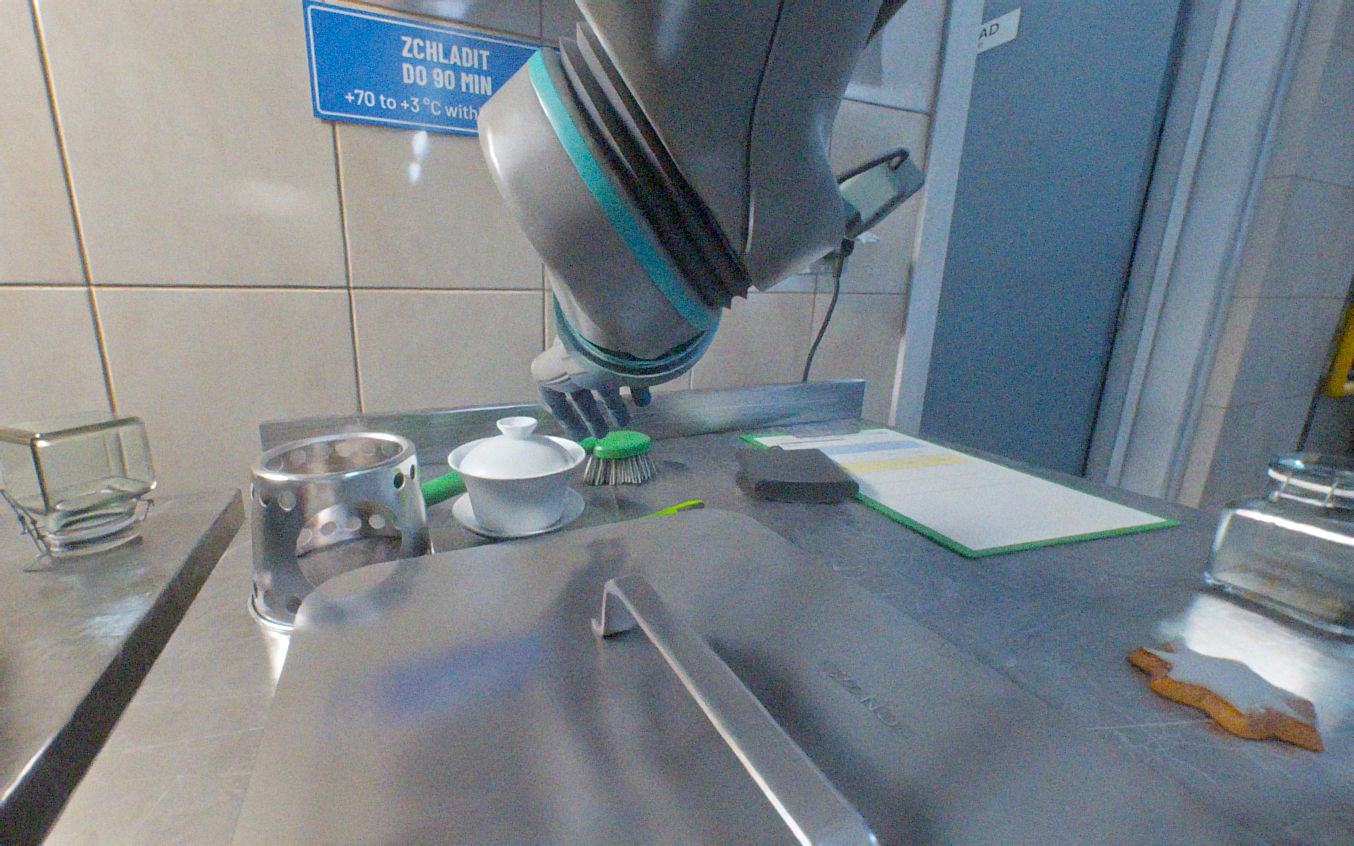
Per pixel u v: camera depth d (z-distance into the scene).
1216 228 1.189
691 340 0.184
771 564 0.278
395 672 0.197
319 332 0.529
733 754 0.164
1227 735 0.220
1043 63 1.434
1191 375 1.245
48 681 0.244
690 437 0.665
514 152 0.103
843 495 0.454
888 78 0.732
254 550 0.290
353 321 0.540
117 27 0.427
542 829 0.140
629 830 0.140
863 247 0.779
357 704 0.182
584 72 0.100
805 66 0.081
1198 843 0.137
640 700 0.185
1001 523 0.414
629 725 0.174
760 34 0.073
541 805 0.147
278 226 0.497
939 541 0.387
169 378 0.490
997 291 1.584
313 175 0.500
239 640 0.274
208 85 0.457
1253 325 1.213
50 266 0.442
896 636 0.220
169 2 0.436
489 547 0.292
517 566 0.274
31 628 0.282
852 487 0.452
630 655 0.208
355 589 0.250
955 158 0.807
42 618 0.290
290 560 0.277
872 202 0.172
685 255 0.105
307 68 0.481
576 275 0.106
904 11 0.719
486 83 0.537
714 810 0.146
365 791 0.151
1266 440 1.383
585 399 0.339
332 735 0.169
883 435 0.670
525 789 0.152
